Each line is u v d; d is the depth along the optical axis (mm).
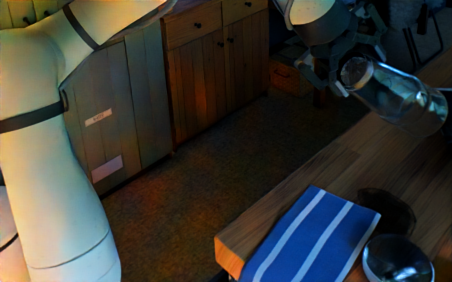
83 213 458
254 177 2457
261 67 3034
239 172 2503
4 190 1685
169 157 2653
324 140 2692
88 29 523
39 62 453
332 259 656
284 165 2523
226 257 704
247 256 676
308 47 629
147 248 2090
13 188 450
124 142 2369
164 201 2351
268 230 716
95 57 2131
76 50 530
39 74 451
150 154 2512
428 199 746
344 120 2856
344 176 811
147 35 2304
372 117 964
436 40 3751
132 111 2356
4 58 444
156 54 2373
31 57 451
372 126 936
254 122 2918
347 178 806
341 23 585
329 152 873
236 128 2876
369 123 946
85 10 520
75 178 460
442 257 647
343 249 670
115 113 2286
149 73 2371
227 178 2467
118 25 522
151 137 2487
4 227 1518
